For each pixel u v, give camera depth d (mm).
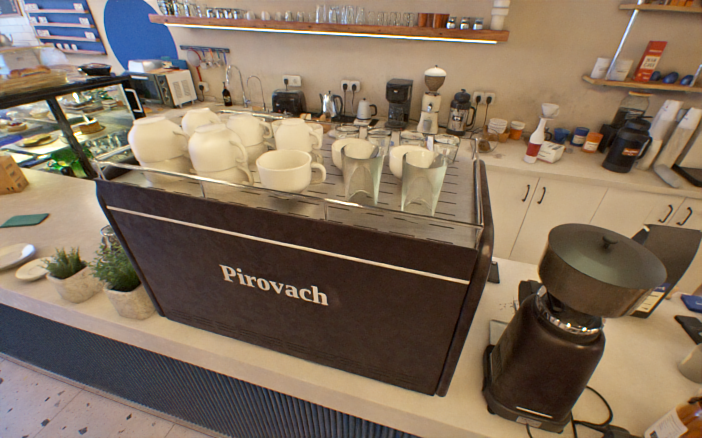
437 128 2506
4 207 1453
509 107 2476
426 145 2292
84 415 1551
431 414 760
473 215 588
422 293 551
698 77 2078
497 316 1015
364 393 797
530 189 2084
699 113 1847
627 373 865
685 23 1954
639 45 2070
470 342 932
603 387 830
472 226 465
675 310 1060
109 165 666
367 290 585
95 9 2968
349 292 602
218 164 596
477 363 876
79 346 1290
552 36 2164
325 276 595
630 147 1908
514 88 2395
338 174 715
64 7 3029
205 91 3083
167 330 932
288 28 2380
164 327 940
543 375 640
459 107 2317
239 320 772
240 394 1096
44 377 1700
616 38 2082
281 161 648
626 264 509
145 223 659
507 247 2375
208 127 600
